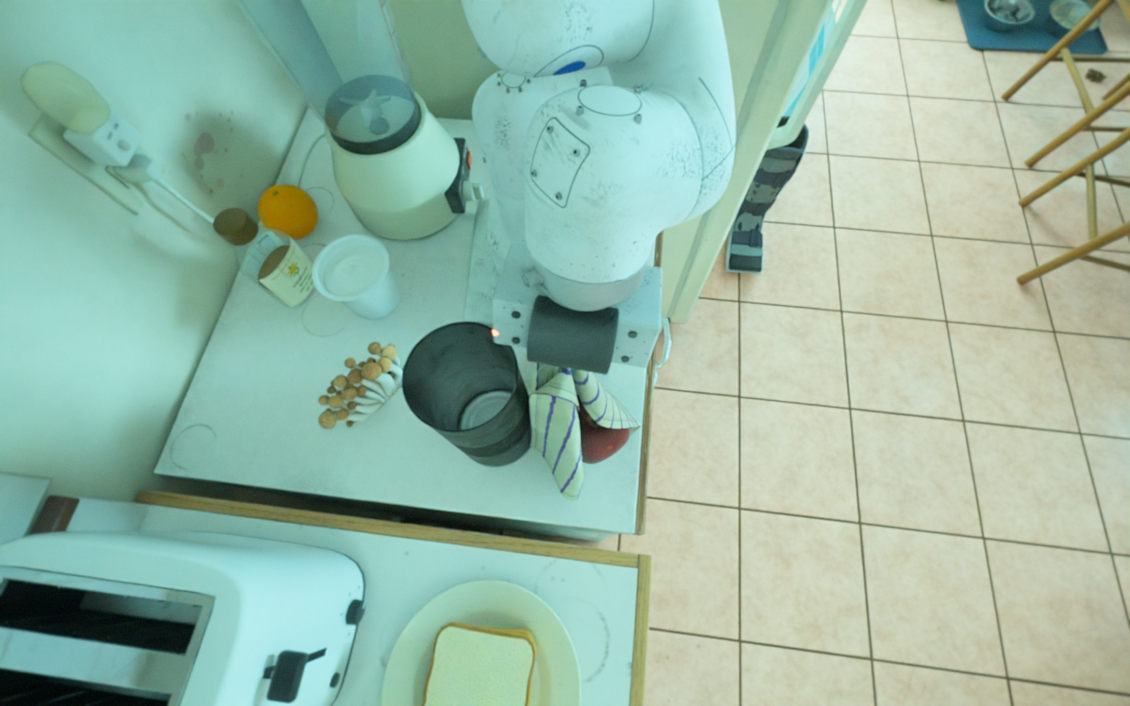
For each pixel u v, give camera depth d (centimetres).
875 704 125.7
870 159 189.4
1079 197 181.0
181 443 61.2
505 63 24.1
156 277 58.8
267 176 75.4
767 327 164.5
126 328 55.8
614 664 51.2
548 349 31.4
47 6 45.2
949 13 218.2
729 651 130.5
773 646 130.8
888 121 196.2
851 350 160.9
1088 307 164.8
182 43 59.0
